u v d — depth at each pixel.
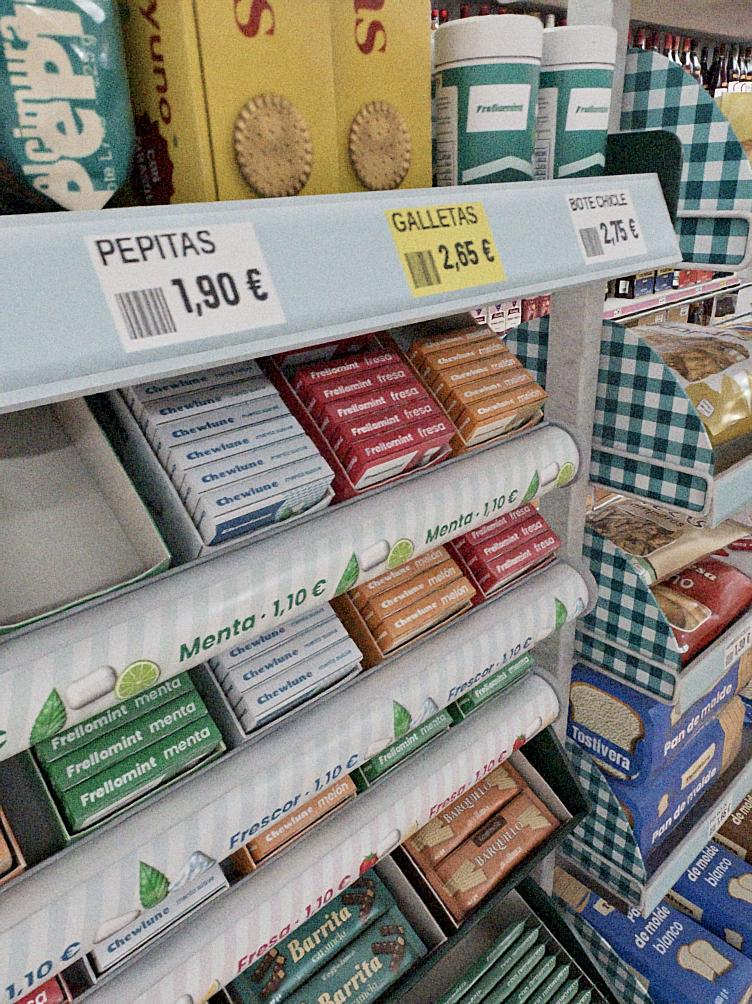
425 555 0.458
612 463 0.613
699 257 0.509
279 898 0.430
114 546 0.356
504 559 0.483
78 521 0.356
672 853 0.776
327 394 0.401
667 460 0.575
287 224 0.257
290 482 0.357
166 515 0.357
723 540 0.726
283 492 0.353
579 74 0.371
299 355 0.422
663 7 0.625
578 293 0.555
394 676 0.430
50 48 0.235
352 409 0.402
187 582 0.333
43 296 0.204
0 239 0.200
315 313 0.259
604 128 0.390
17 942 0.294
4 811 0.341
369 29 0.306
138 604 0.318
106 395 0.366
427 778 0.508
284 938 0.480
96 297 0.213
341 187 0.320
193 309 0.231
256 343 0.244
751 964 0.809
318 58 0.281
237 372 0.384
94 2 0.239
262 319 0.245
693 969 0.799
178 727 0.343
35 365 0.201
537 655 0.710
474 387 0.455
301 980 0.467
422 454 0.424
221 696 0.373
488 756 0.539
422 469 0.438
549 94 0.377
